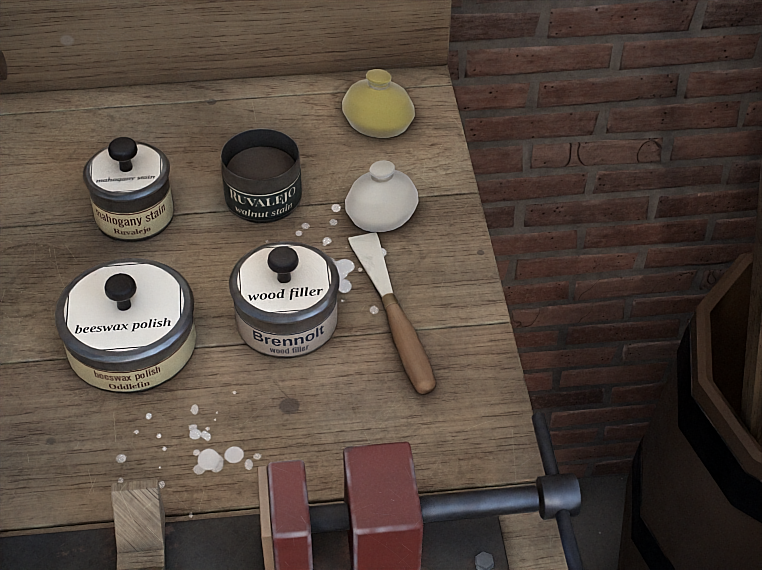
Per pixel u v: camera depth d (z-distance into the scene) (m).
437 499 0.741
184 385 0.862
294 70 1.089
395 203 0.944
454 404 0.854
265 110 1.061
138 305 0.857
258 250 0.888
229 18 1.042
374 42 1.077
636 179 1.396
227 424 0.840
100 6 1.018
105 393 0.857
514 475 0.815
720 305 1.266
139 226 0.942
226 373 0.870
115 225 0.941
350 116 1.030
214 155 1.022
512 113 1.307
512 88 1.281
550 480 0.745
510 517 0.794
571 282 1.514
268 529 0.706
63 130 1.041
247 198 0.951
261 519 0.710
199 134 1.039
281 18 1.048
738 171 1.404
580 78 1.283
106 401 0.852
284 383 0.864
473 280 0.931
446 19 1.068
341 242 0.956
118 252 0.947
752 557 1.188
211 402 0.852
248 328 0.868
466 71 1.257
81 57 1.053
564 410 1.707
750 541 1.178
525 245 1.452
